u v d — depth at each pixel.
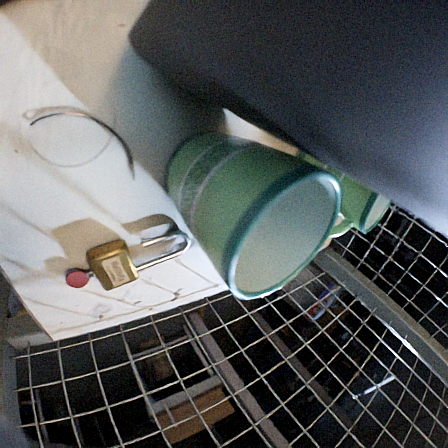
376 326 7.071
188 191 0.122
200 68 0.052
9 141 0.083
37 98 0.082
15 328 0.192
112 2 0.070
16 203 0.105
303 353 3.111
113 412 2.975
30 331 0.200
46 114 0.091
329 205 0.129
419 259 5.501
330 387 5.057
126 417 3.627
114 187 0.147
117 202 0.155
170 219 0.195
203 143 0.134
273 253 0.160
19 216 0.111
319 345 2.842
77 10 0.062
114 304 0.215
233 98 0.066
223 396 1.537
